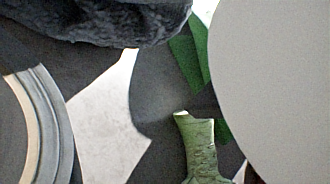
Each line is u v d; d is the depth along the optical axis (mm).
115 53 180
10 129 72
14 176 61
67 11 130
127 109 168
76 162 76
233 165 278
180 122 198
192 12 283
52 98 76
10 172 64
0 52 67
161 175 170
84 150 128
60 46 141
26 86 70
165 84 222
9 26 117
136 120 172
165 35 159
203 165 183
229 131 263
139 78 193
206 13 420
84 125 134
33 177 62
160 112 199
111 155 142
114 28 136
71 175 78
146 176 158
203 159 186
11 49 70
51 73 129
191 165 187
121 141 152
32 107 69
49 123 72
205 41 267
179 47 267
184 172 194
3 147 74
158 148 179
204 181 174
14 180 60
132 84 183
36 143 66
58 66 134
